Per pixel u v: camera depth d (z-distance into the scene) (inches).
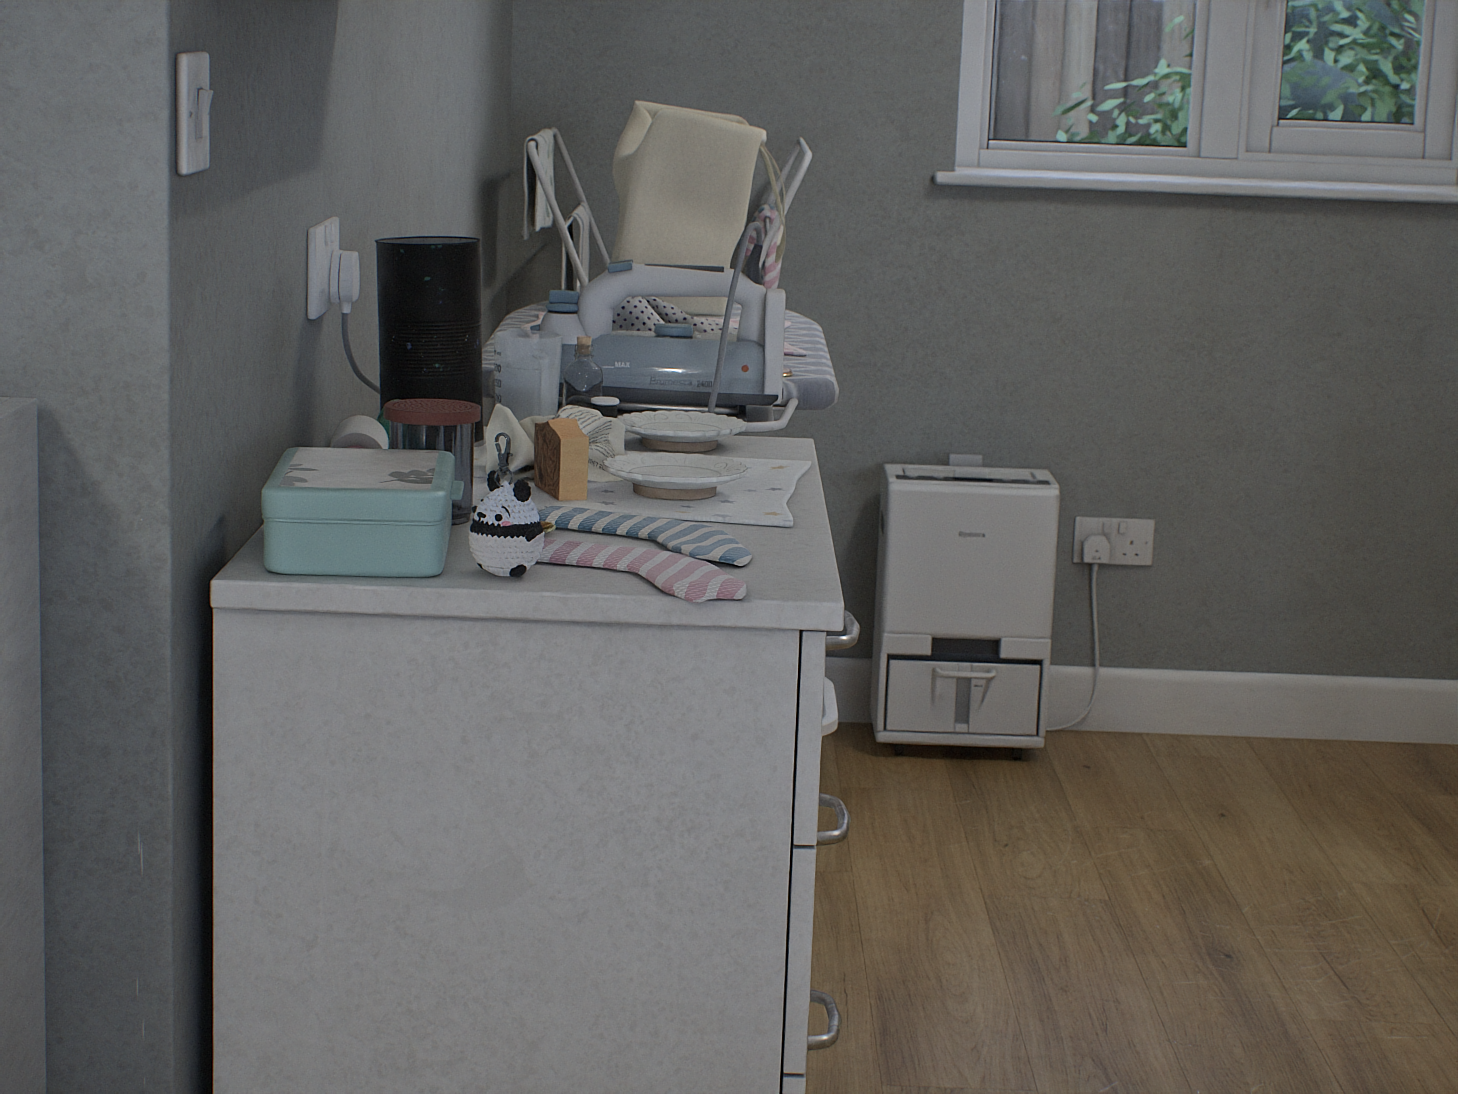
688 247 138.24
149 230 73.77
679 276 110.64
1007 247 188.46
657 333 111.20
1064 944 149.29
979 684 184.25
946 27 185.49
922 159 187.27
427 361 99.33
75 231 73.78
